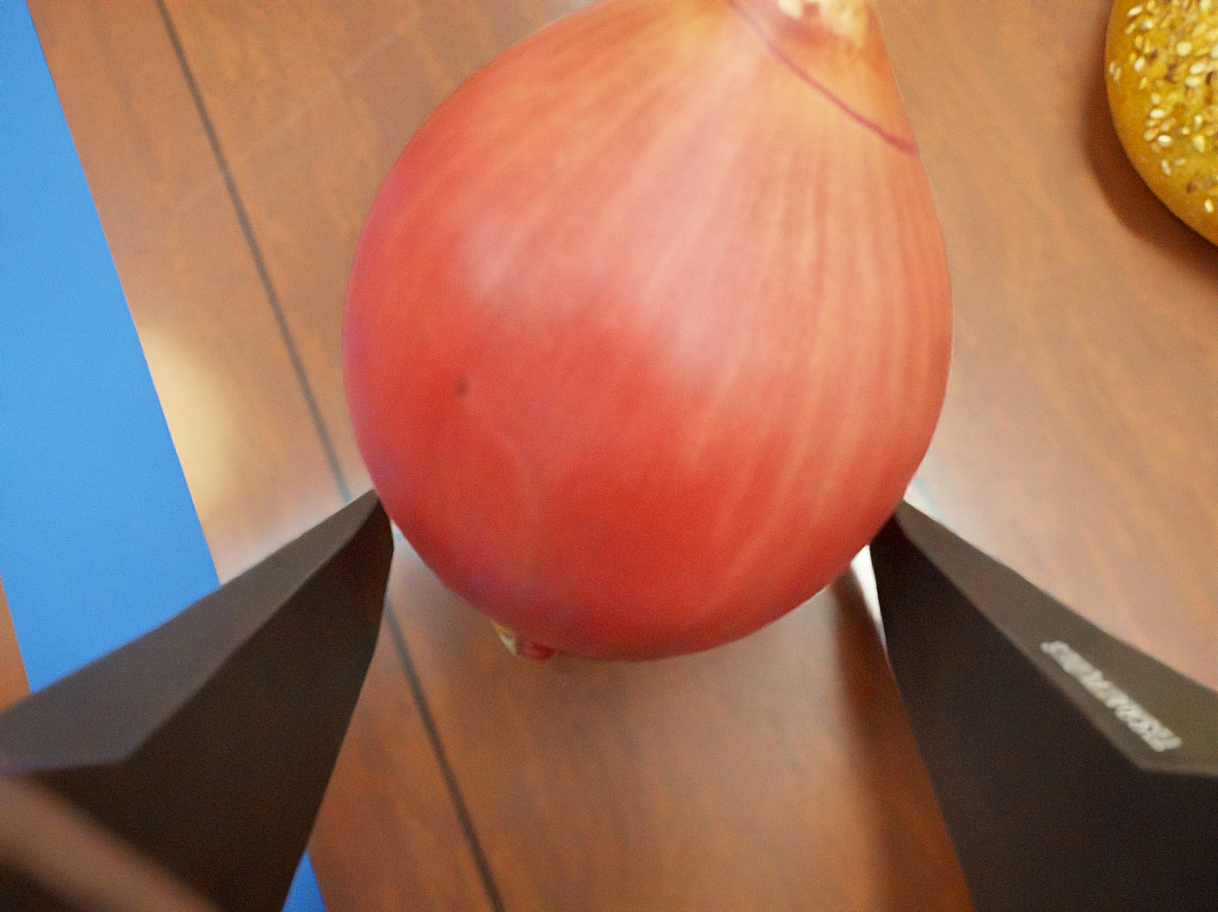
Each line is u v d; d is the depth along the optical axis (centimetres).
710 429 8.1
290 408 15.9
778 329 8.0
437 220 8.6
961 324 15.0
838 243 8.2
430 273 8.6
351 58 17.4
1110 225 15.2
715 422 8.1
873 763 13.6
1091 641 8.9
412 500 9.6
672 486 8.3
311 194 16.8
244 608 9.4
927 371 9.2
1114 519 14.1
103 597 15.4
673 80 8.2
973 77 16.0
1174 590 13.8
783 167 8.1
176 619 9.2
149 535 15.5
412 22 17.4
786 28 8.2
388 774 14.3
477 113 8.9
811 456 8.4
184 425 16.0
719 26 8.2
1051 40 16.0
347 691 11.2
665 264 7.9
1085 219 15.2
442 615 14.8
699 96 8.1
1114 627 13.7
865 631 14.1
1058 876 8.4
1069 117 15.7
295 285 16.4
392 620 14.8
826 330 8.2
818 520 8.9
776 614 10.2
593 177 8.1
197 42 17.8
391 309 8.9
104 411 16.2
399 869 13.9
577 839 13.8
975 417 14.7
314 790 10.6
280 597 9.6
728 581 9.0
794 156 8.1
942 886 13.2
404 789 14.2
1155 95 13.6
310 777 10.4
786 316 8.0
